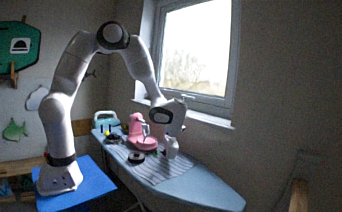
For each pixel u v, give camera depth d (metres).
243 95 0.665
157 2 1.251
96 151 1.729
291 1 0.428
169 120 0.662
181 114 0.669
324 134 0.404
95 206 1.223
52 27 1.121
